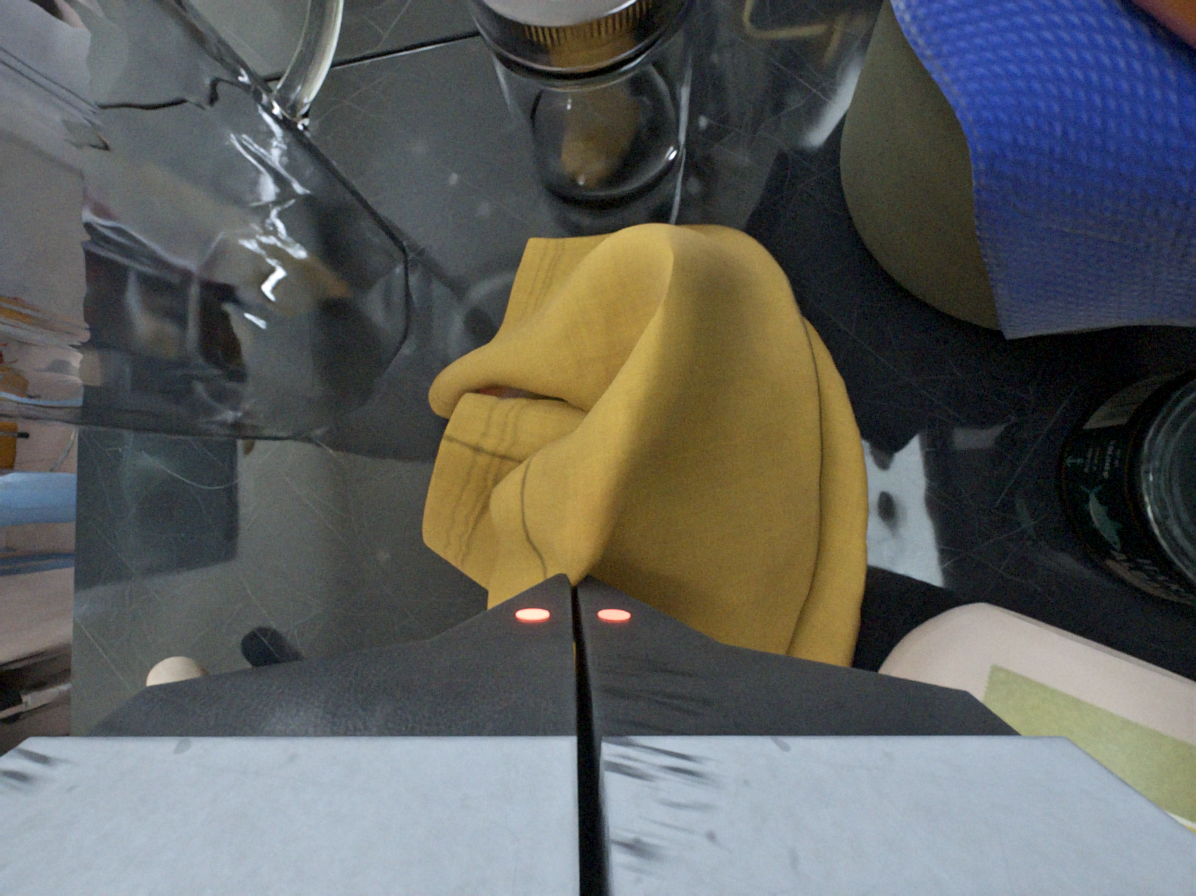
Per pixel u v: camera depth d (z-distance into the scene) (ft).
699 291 0.328
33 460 3.851
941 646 0.431
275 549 0.688
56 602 3.119
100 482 0.739
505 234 0.683
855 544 0.549
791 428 0.484
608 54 0.423
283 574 0.683
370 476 0.678
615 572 0.393
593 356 0.367
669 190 0.656
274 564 0.686
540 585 0.269
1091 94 0.238
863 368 0.600
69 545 3.731
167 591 0.706
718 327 0.404
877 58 0.454
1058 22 0.238
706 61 0.665
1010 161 0.263
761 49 0.656
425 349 0.684
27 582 3.023
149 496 0.725
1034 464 0.563
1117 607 0.538
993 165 0.267
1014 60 0.248
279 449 0.702
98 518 0.734
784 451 0.477
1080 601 0.544
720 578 0.426
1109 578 0.542
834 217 0.622
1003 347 0.579
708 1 0.673
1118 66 0.231
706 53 0.667
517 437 0.392
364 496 0.677
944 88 0.271
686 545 0.380
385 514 0.670
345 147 0.733
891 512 0.580
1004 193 0.277
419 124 0.719
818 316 0.613
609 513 0.264
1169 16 0.213
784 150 0.639
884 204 0.507
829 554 0.561
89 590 0.724
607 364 0.370
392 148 0.722
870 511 0.583
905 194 0.467
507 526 0.351
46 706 3.397
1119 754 0.351
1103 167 0.252
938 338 0.591
